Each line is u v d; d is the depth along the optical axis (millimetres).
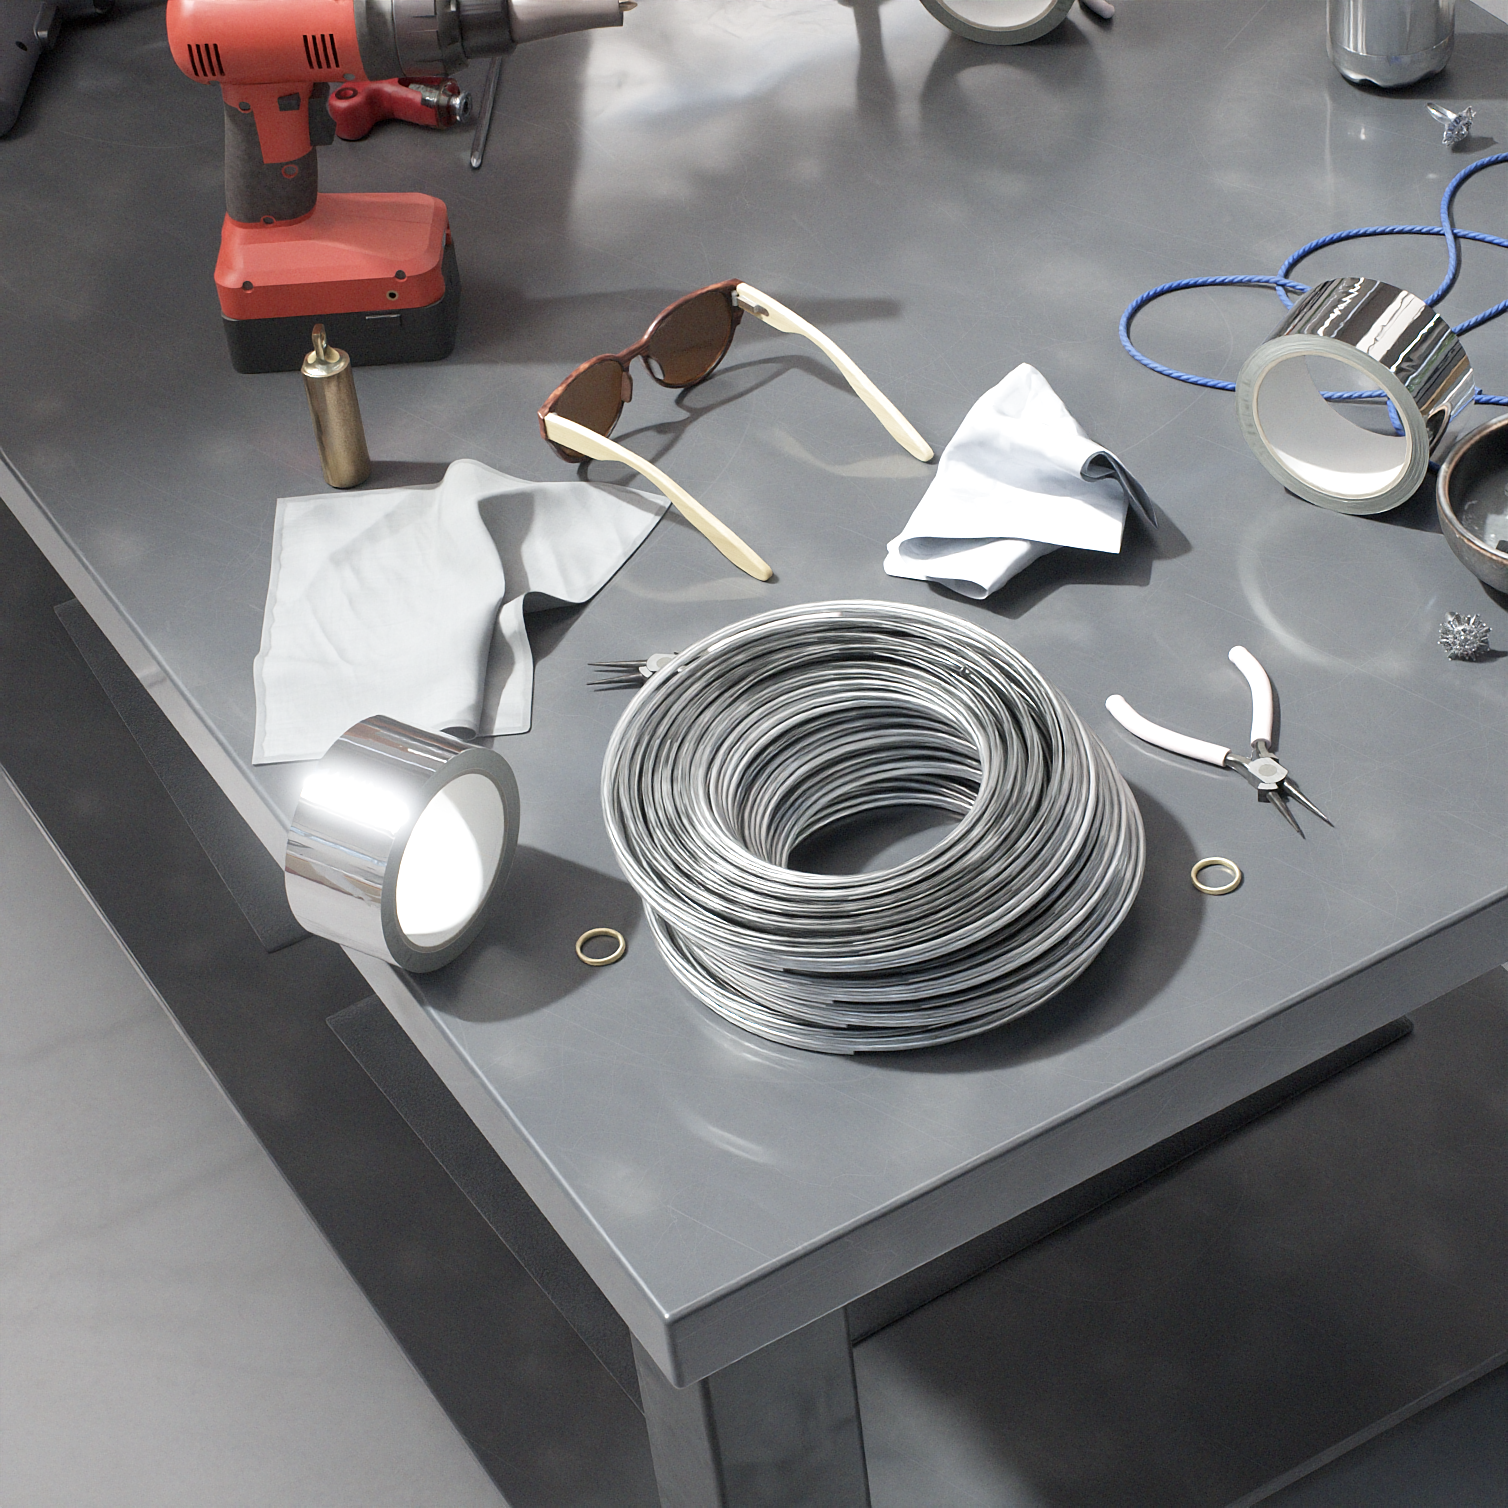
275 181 1962
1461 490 1806
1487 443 1814
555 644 1826
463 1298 2358
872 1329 2302
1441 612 1781
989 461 1855
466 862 1684
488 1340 2331
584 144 2157
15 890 2891
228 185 1972
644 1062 1612
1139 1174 2372
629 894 1690
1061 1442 2231
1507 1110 2391
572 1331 2330
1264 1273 2311
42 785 2762
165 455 1972
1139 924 1645
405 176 2150
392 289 1982
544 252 2079
